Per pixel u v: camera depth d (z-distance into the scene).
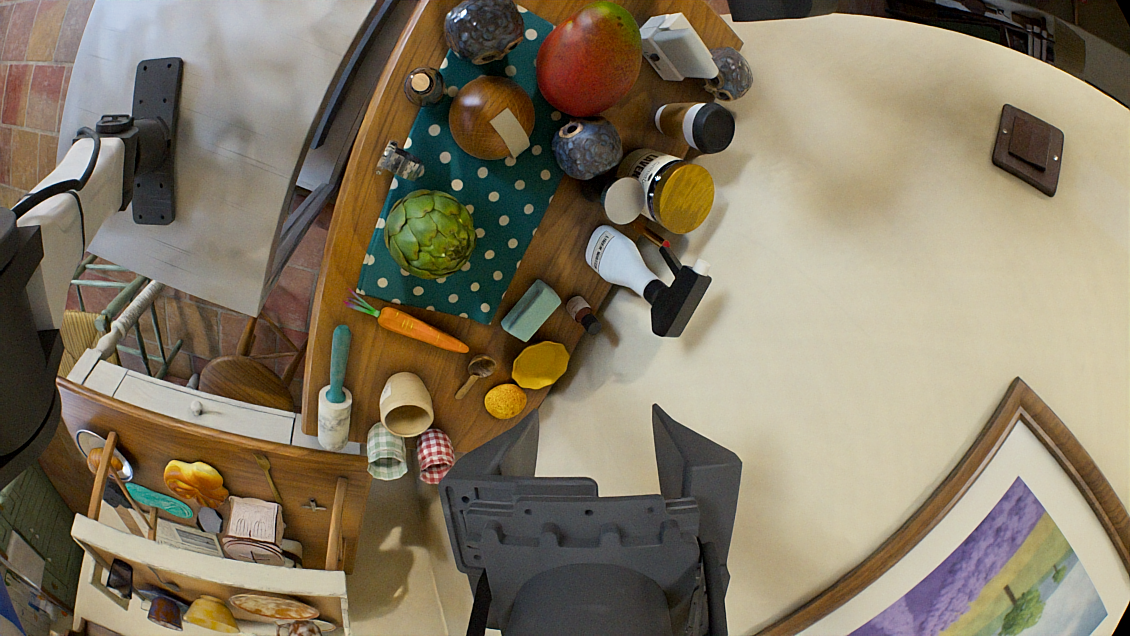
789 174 0.367
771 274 0.374
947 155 0.192
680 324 0.380
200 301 0.922
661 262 0.530
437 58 0.319
